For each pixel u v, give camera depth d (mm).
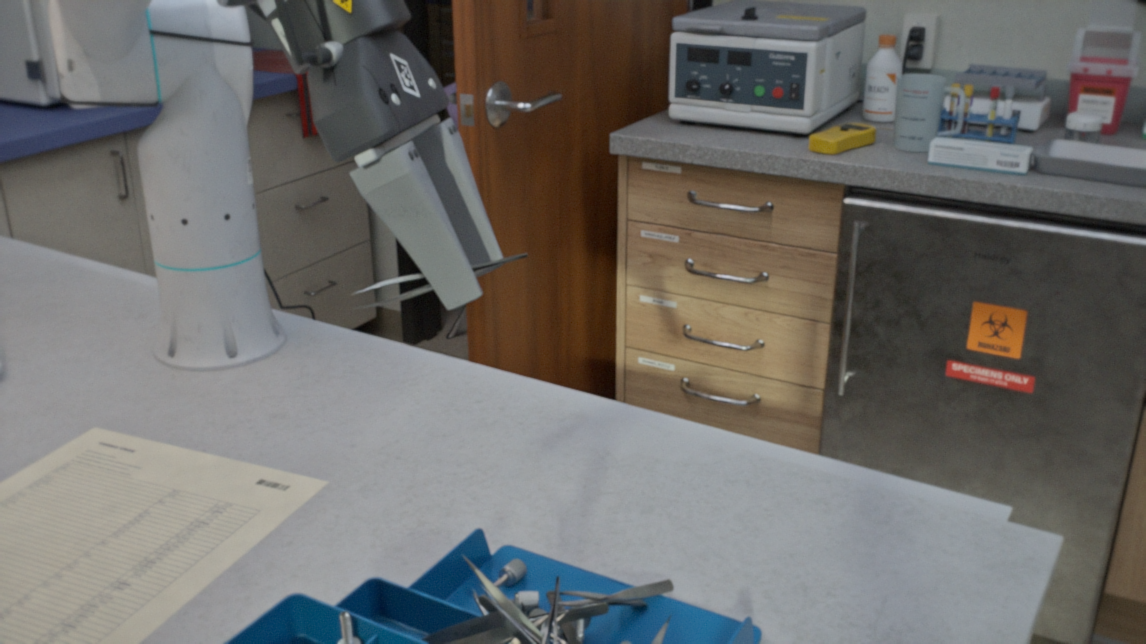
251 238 1306
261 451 1125
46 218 2367
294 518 1009
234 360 1311
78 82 1160
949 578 920
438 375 1290
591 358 2552
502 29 1981
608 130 2413
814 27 2053
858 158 2001
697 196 2186
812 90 2089
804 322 2163
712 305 2253
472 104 1960
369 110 492
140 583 918
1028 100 2209
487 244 598
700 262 2233
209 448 1131
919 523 997
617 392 2447
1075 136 2058
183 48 1183
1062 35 2287
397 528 994
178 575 928
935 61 2431
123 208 2538
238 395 1243
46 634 856
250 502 1034
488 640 684
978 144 1929
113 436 1154
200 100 1209
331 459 1109
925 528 989
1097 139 2057
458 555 893
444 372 1297
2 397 1241
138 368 1311
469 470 1088
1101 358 1866
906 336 2026
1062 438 1946
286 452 1123
